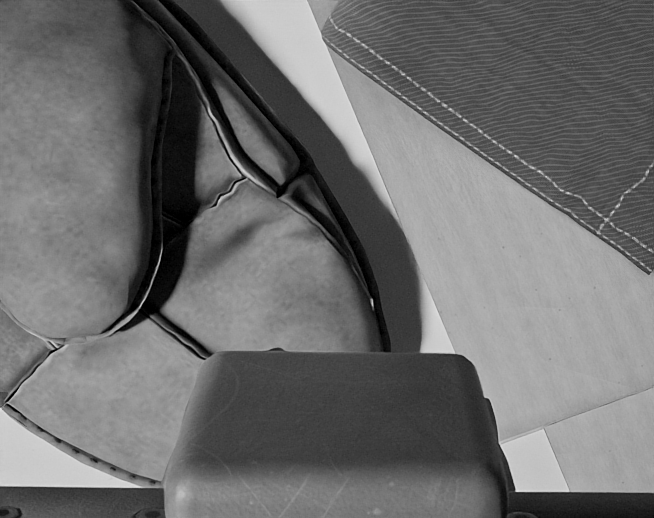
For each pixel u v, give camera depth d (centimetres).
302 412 13.3
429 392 13.9
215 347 37.1
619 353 40.1
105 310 35.2
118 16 36.7
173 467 12.2
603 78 39.4
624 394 40.1
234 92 38.1
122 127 34.9
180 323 37.0
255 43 40.1
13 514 15.5
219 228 36.9
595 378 40.1
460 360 15.0
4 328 37.1
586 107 39.4
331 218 38.2
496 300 40.0
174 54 37.1
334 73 40.2
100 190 34.6
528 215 40.0
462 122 39.3
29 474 40.2
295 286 37.2
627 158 39.6
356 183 40.2
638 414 40.1
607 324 40.1
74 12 36.1
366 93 39.9
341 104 40.2
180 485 12.0
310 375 14.4
